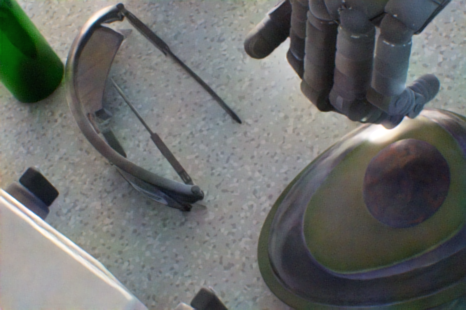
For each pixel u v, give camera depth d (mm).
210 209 556
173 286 539
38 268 292
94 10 658
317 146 553
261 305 518
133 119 603
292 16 415
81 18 659
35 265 293
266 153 562
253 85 587
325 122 559
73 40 651
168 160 548
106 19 610
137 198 575
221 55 606
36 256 294
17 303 289
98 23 604
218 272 535
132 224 567
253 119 576
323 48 397
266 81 586
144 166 584
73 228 579
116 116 609
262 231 520
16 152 620
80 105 561
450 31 562
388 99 383
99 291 282
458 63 550
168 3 640
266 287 522
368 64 387
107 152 542
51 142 615
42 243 296
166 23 632
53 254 293
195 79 584
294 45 419
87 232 574
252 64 595
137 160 588
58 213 587
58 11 669
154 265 550
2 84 653
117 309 277
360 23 374
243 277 529
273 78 585
